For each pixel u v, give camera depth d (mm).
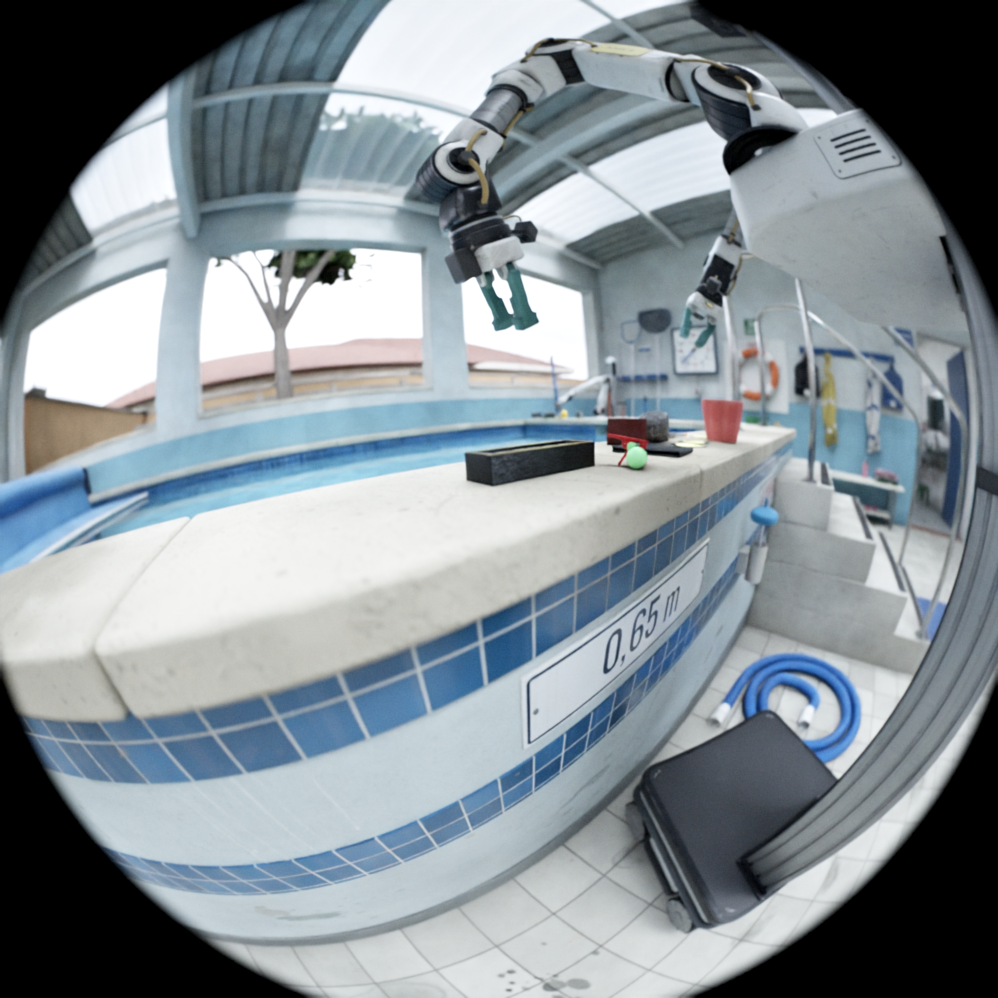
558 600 258
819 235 130
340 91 681
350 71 552
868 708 452
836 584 809
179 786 82
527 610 238
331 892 151
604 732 389
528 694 257
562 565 218
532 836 372
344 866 161
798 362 2389
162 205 811
